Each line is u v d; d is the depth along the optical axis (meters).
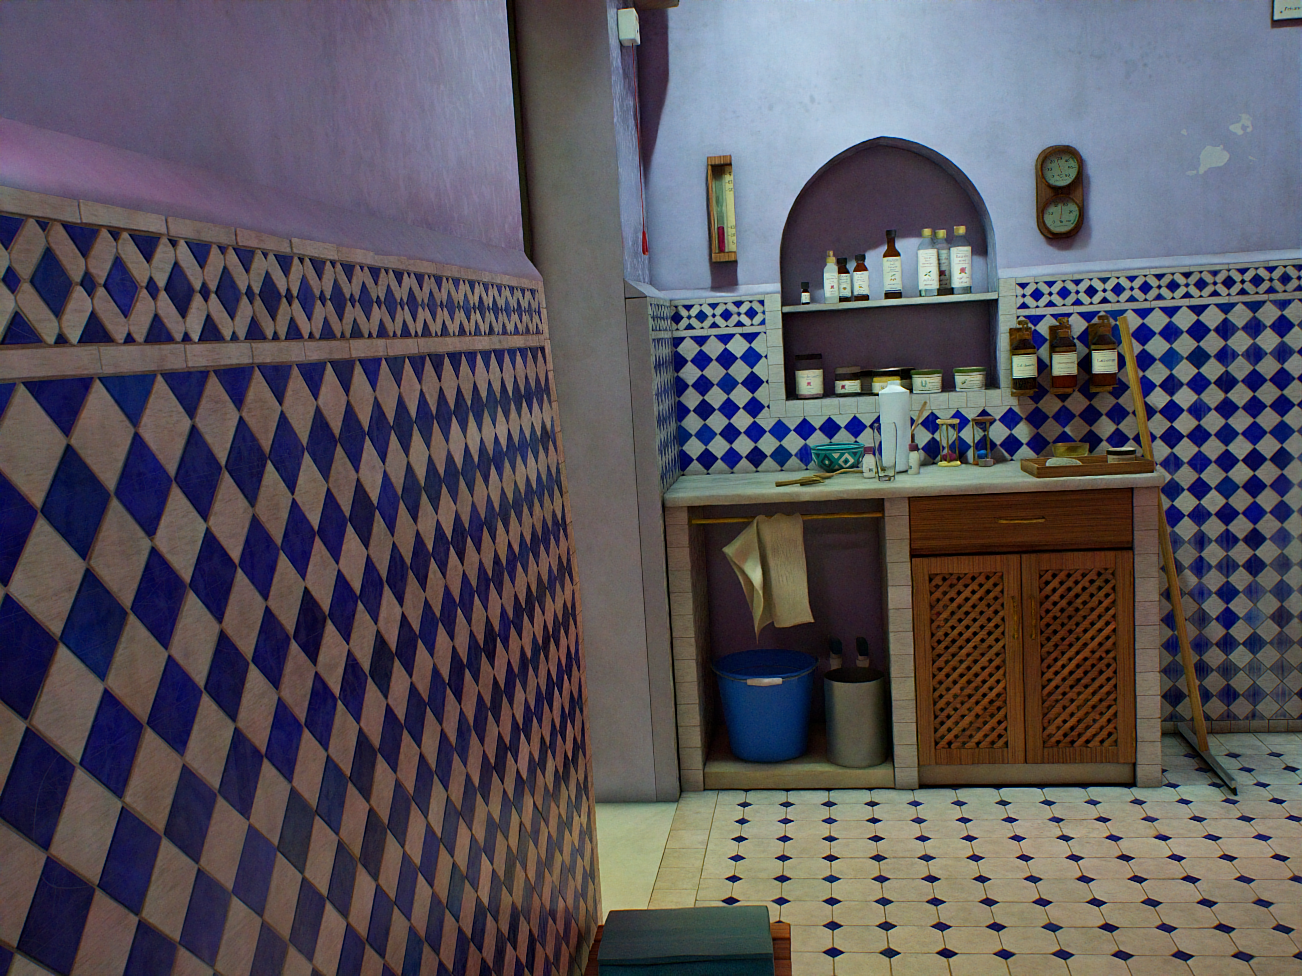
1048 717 3.112
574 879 1.908
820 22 3.377
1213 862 2.656
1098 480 2.992
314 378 1.044
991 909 2.510
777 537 3.140
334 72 1.224
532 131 3.021
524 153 3.015
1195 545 3.395
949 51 3.341
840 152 3.417
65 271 0.706
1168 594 3.422
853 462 3.342
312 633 0.999
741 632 3.627
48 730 0.657
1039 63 3.314
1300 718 3.416
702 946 1.844
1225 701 3.438
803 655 3.444
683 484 3.355
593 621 3.160
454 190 1.620
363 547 1.123
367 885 1.074
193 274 0.851
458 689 1.364
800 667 3.447
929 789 3.170
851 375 3.615
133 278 0.777
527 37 2.993
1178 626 3.187
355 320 1.150
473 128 1.725
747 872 2.751
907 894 2.596
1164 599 3.425
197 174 0.932
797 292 3.670
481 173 1.757
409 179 1.439
